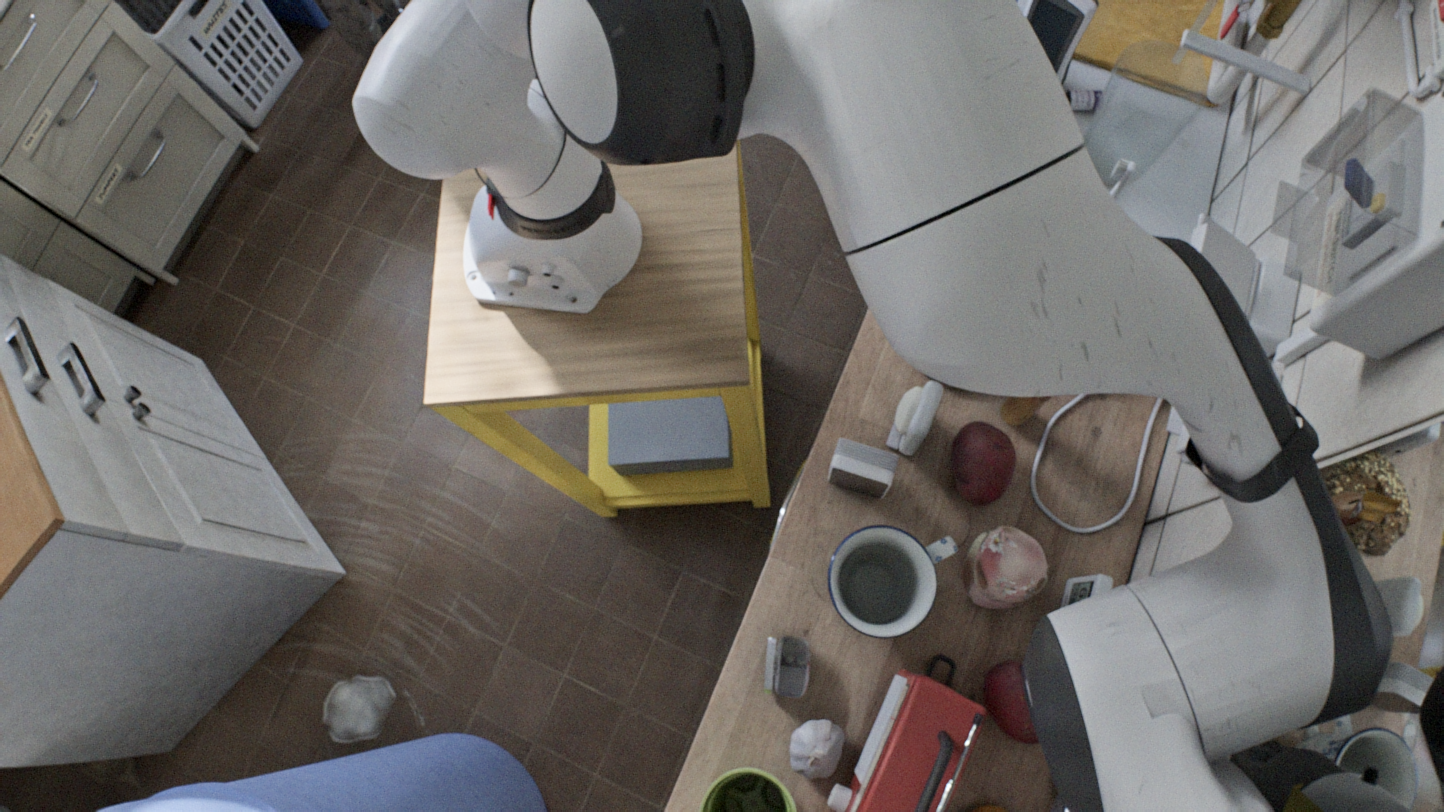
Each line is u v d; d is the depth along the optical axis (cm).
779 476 168.3
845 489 83.8
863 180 28.4
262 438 180.1
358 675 163.1
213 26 177.5
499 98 55.7
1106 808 34.2
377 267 190.3
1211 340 28.9
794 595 81.1
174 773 159.6
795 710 78.0
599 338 86.4
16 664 103.5
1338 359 53.2
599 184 75.7
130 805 75.4
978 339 28.8
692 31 28.2
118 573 111.2
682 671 158.7
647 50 28.3
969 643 78.5
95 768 160.6
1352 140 60.6
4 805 156.5
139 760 160.8
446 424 177.4
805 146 30.9
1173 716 32.2
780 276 181.3
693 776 77.0
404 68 51.1
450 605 165.9
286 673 164.2
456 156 55.4
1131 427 83.3
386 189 196.5
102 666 122.2
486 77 53.9
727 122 30.2
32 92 134.6
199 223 199.0
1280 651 31.3
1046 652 36.4
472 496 172.2
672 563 164.9
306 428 179.8
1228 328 28.9
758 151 191.0
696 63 28.7
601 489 153.2
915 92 26.1
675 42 28.2
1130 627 34.6
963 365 29.8
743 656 79.8
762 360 175.9
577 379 85.2
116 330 154.5
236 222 198.2
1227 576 34.1
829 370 174.1
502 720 158.6
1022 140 26.2
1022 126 26.2
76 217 157.6
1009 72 26.0
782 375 174.6
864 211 29.0
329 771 107.4
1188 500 71.9
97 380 130.8
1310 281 61.7
